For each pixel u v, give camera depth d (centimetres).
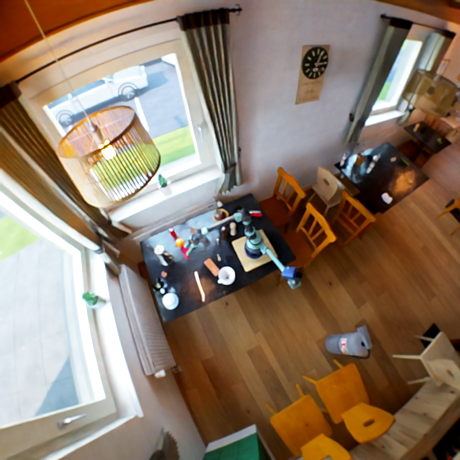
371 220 170.9
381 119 238.2
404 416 119.6
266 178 234.5
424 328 176.4
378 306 200.8
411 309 191.4
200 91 113.6
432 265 215.1
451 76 227.0
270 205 233.8
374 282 216.6
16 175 72.7
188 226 192.3
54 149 94.4
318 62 132.8
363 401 120.8
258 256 164.8
